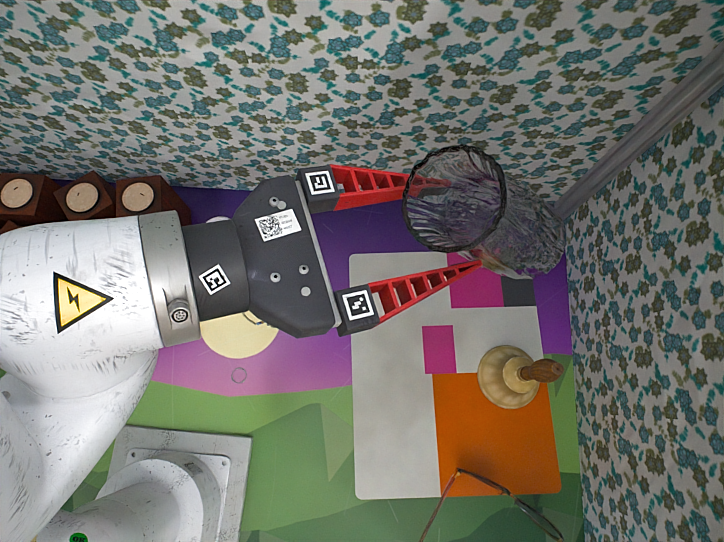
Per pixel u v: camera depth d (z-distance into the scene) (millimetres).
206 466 588
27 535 220
